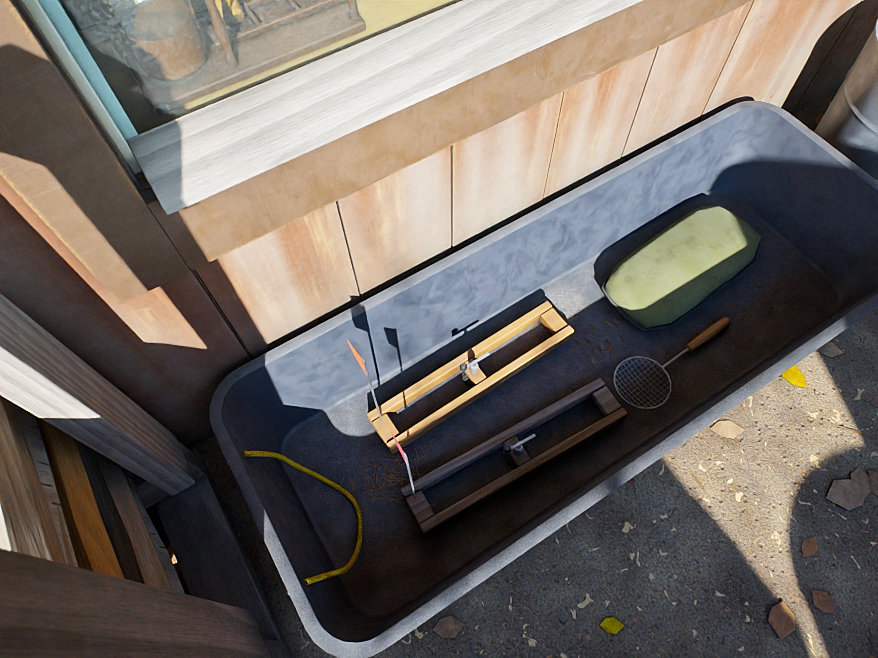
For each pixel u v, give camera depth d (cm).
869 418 107.5
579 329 116.2
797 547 97.4
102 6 74.8
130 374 83.2
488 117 80.1
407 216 90.7
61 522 62.7
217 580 93.0
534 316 114.4
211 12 62.3
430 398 110.0
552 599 94.5
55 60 48.6
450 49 68.6
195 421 101.6
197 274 76.2
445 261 101.1
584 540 98.6
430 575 95.8
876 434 106.0
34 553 51.9
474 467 103.8
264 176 66.8
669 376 111.2
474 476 103.1
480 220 102.6
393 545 98.0
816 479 102.5
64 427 64.5
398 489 102.3
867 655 90.1
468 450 105.3
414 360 113.6
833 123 121.6
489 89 76.0
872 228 109.7
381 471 103.8
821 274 120.9
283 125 63.5
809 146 113.4
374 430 107.3
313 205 74.5
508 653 91.1
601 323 116.7
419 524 97.5
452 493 101.8
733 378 110.6
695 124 119.6
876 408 108.3
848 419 107.4
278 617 94.0
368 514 100.4
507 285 114.1
